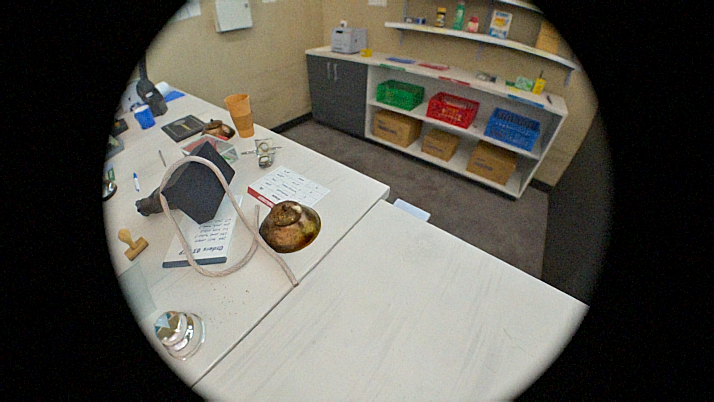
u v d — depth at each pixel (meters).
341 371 0.327
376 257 0.483
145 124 0.909
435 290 0.431
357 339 0.364
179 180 0.430
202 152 0.517
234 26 1.720
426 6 1.824
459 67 1.963
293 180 0.667
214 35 1.693
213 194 0.513
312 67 2.450
